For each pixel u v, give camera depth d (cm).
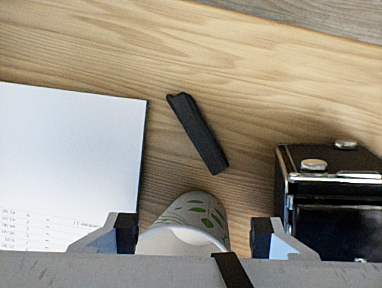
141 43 34.9
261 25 33.2
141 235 26.6
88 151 36.8
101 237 18.6
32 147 37.5
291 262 15.9
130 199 37.3
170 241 36.3
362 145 33.1
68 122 36.5
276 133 35.0
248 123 35.1
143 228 38.6
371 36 101.3
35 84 37.0
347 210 21.0
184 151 36.4
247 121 35.1
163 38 34.5
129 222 19.9
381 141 33.9
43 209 38.8
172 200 37.6
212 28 33.8
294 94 34.0
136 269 15.2
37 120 36.9
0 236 40.1
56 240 39.3
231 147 35.8
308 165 25.1
